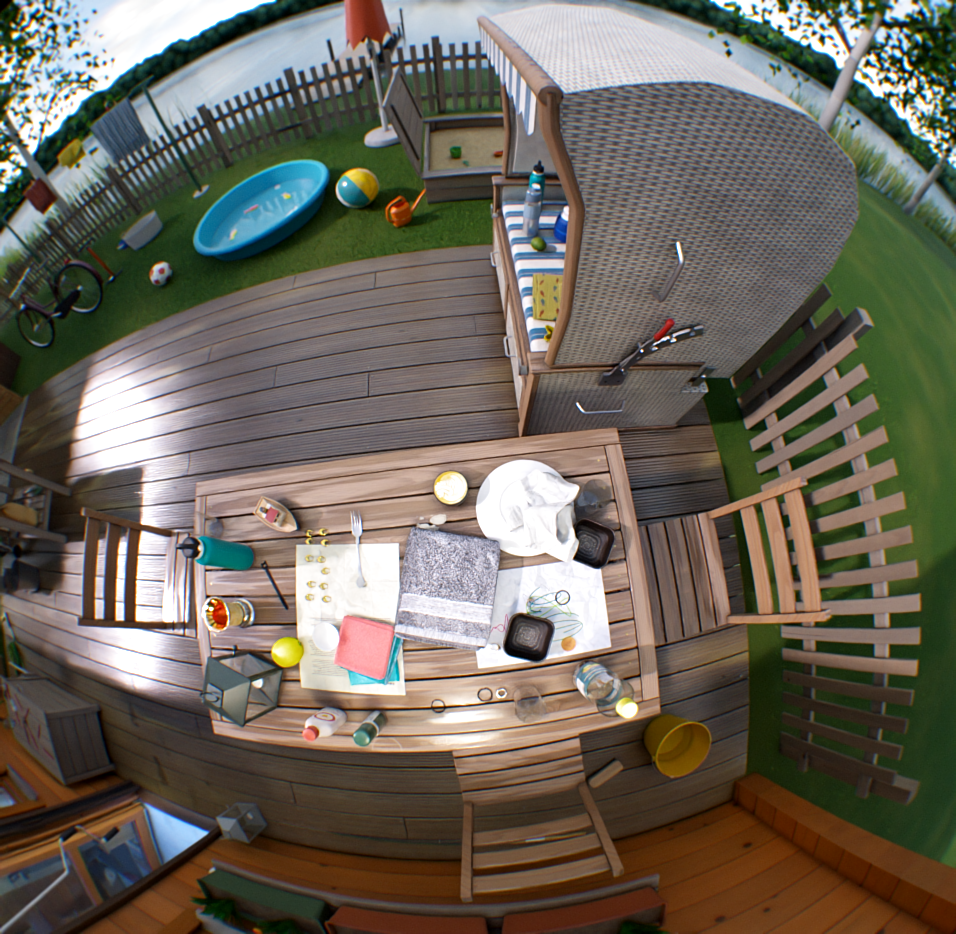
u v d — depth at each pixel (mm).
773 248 652
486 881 626
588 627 907
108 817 799
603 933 600
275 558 952
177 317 2114
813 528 1313
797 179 439
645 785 1363
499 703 858
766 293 821
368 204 2292
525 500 972
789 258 672
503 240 1629
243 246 2052
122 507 1728
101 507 1725
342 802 1343
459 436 1828
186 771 1307
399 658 888
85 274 2515
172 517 1717
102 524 1695
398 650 882
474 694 865
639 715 839
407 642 900
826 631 1172
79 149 1187
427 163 2153
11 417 1999
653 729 1373
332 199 2391
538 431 1734
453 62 2203
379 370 1936
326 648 866
